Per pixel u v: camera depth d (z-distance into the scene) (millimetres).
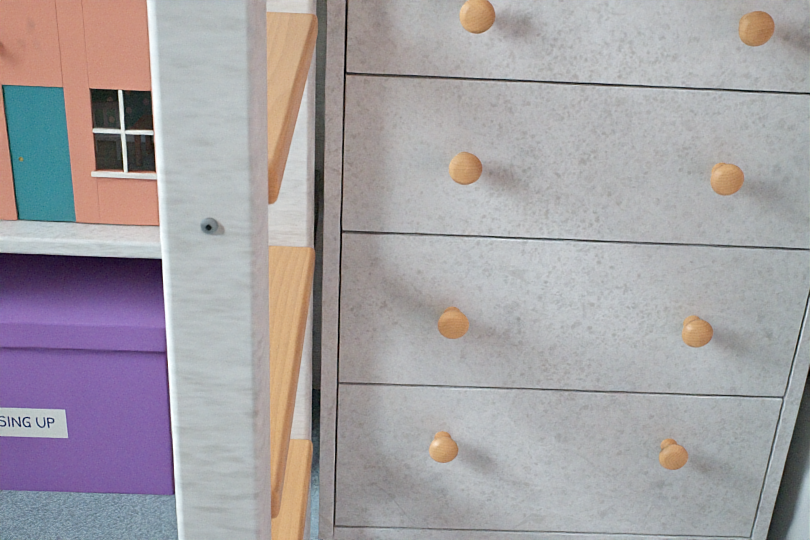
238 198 583
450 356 1225
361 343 1216
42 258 1502
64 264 1489
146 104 1514
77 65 1213
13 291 1412
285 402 843
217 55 548
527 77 1082
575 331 1214
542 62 1075
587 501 1321
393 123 1101
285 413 830
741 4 1053
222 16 539
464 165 1089
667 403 1259
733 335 1220
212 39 544
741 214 1153
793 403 1260
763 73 1085
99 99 1510
